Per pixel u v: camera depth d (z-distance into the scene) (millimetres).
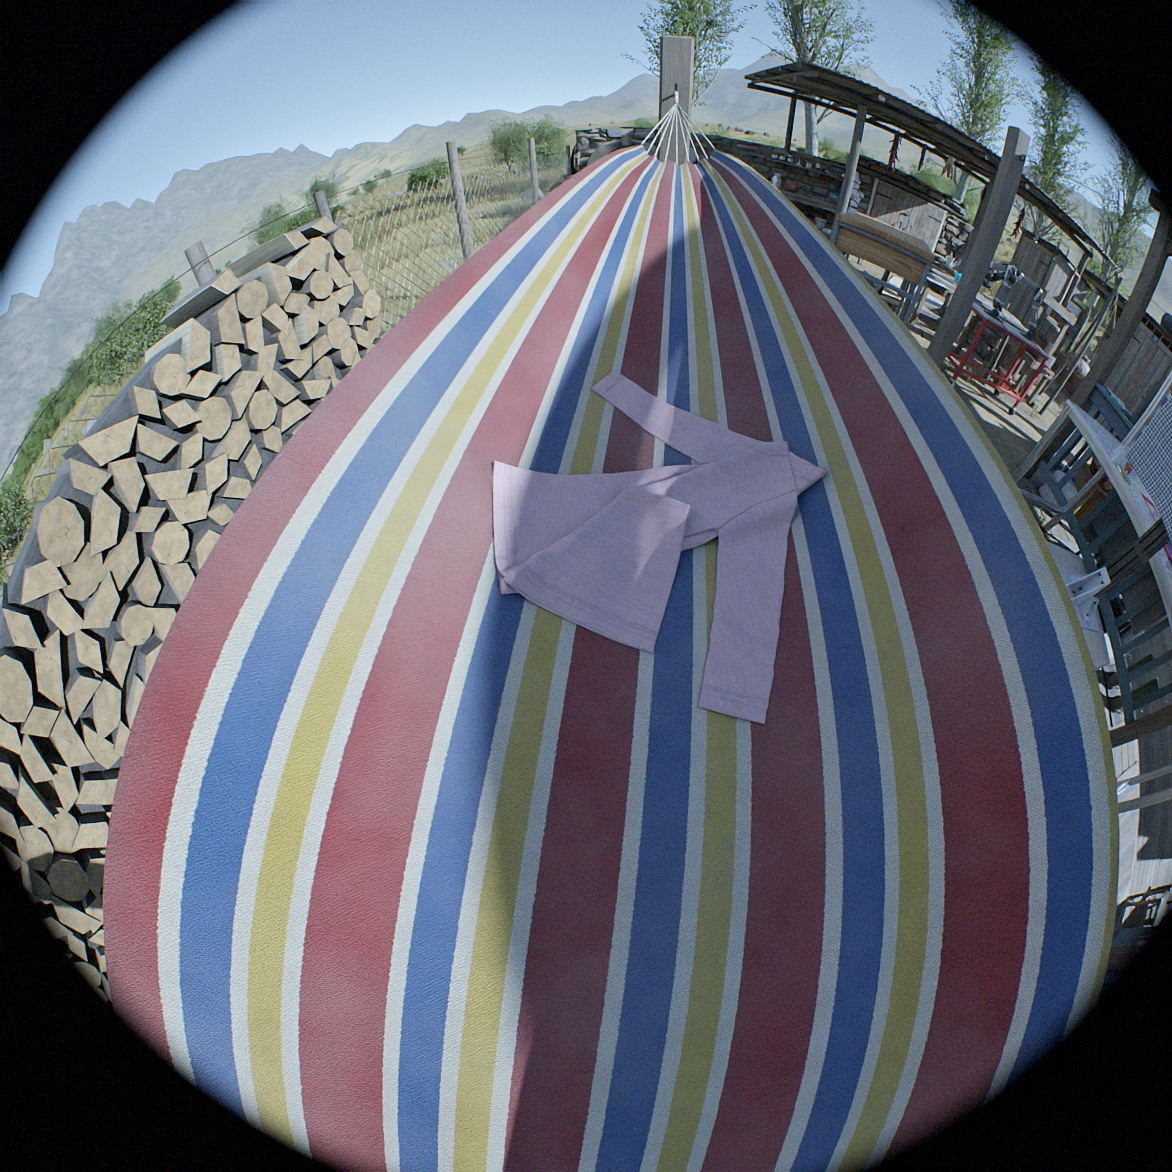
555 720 299
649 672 342
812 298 504
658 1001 139
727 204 617
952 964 78
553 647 343
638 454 512
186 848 83
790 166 3314
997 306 1433
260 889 107
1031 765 126
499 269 469
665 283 645
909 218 3276
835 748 255
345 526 270
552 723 297
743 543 422
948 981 70
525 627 348
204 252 520
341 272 835
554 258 567
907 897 141
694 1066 92
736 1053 97
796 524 414
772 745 281
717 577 400
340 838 167
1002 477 221
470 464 401
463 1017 113
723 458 469
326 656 225
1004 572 206
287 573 214
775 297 561
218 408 584
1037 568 175
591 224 614
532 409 491
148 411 379
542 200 508
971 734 183
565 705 311
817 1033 89
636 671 344
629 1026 124
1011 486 211
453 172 1672
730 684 324
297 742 181
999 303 1407
